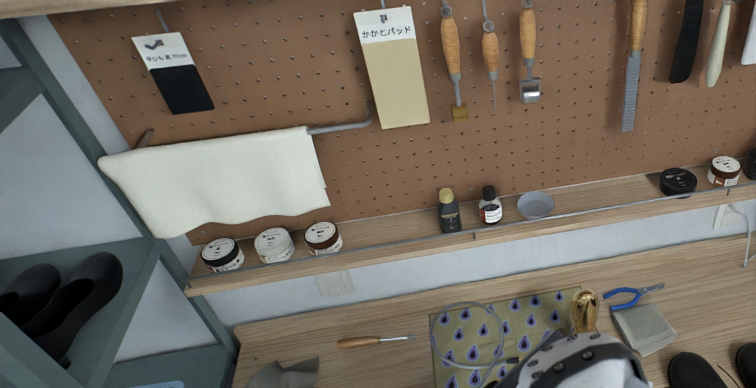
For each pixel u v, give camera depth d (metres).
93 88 0.795
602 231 1.265
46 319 0.790
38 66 0.749
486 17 0.840
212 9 0.759
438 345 1.182
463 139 0.989
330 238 0.987
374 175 1.000
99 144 0.854
